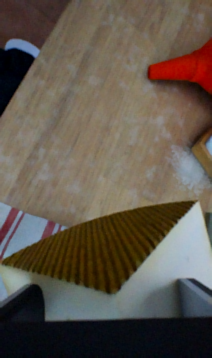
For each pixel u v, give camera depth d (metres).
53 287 0.082
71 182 0.279
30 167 0.261
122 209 0.305
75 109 0.289
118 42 0.323
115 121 0.311
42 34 1.127
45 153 0.269
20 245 0.226
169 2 0.370
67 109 0.284
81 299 0.071
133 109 0.325
